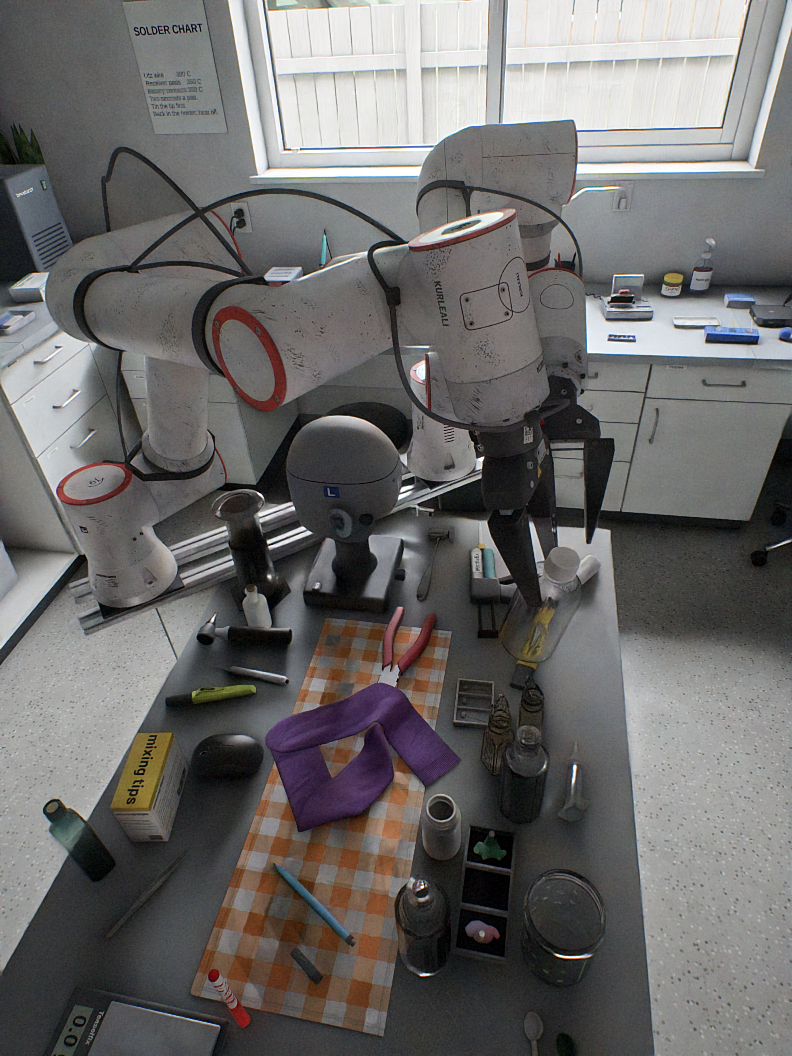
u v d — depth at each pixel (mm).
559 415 688
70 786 1854
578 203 2414
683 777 1784
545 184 985
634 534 2563
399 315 504
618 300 2305
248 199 2624
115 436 2611
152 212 2730
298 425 3231
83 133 2582
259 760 912
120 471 1070
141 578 1116
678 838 1660
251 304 461
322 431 985
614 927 745
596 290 2511
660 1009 1389
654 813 1712
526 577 575
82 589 1178
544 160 965
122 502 1038
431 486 1354
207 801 887
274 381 470
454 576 1198
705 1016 1376
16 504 2347
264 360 465
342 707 988
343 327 490
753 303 2290
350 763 915
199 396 974
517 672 1011
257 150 2537
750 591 2300
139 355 2471
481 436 540
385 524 1324
